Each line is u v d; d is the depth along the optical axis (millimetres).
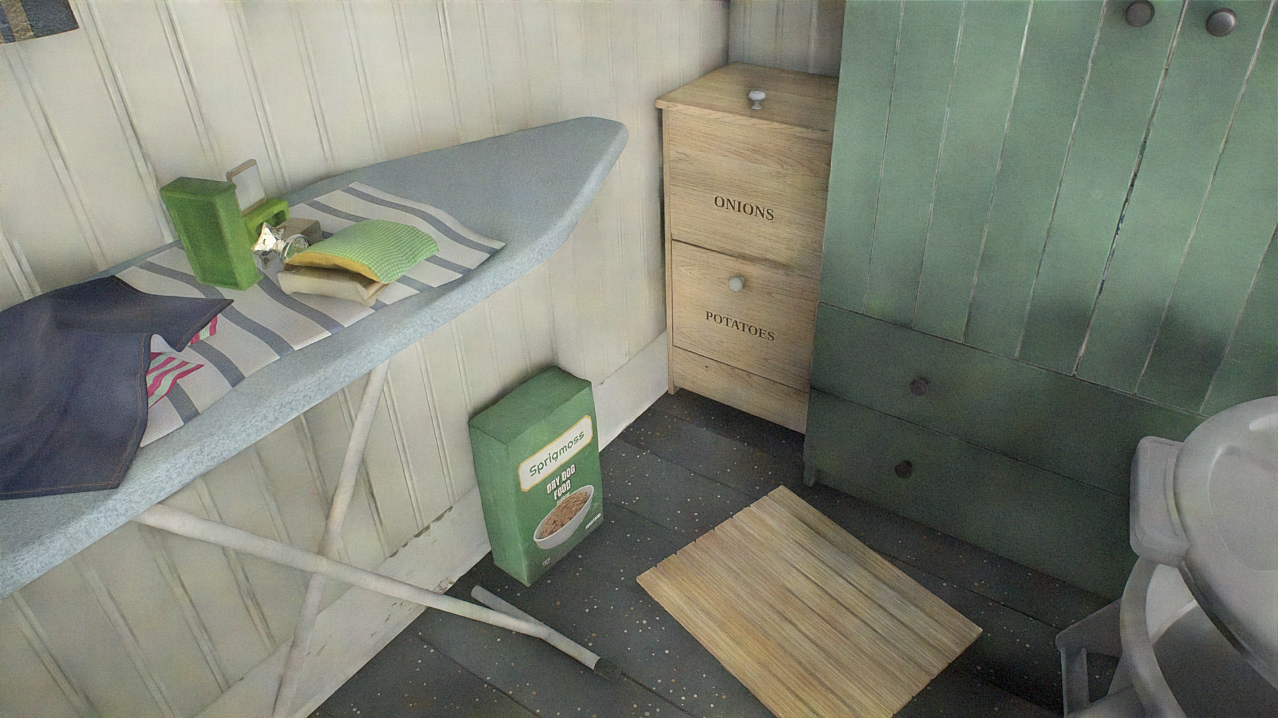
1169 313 1263
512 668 1523
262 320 834
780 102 1720
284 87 1097
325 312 843
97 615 1099
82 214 941
